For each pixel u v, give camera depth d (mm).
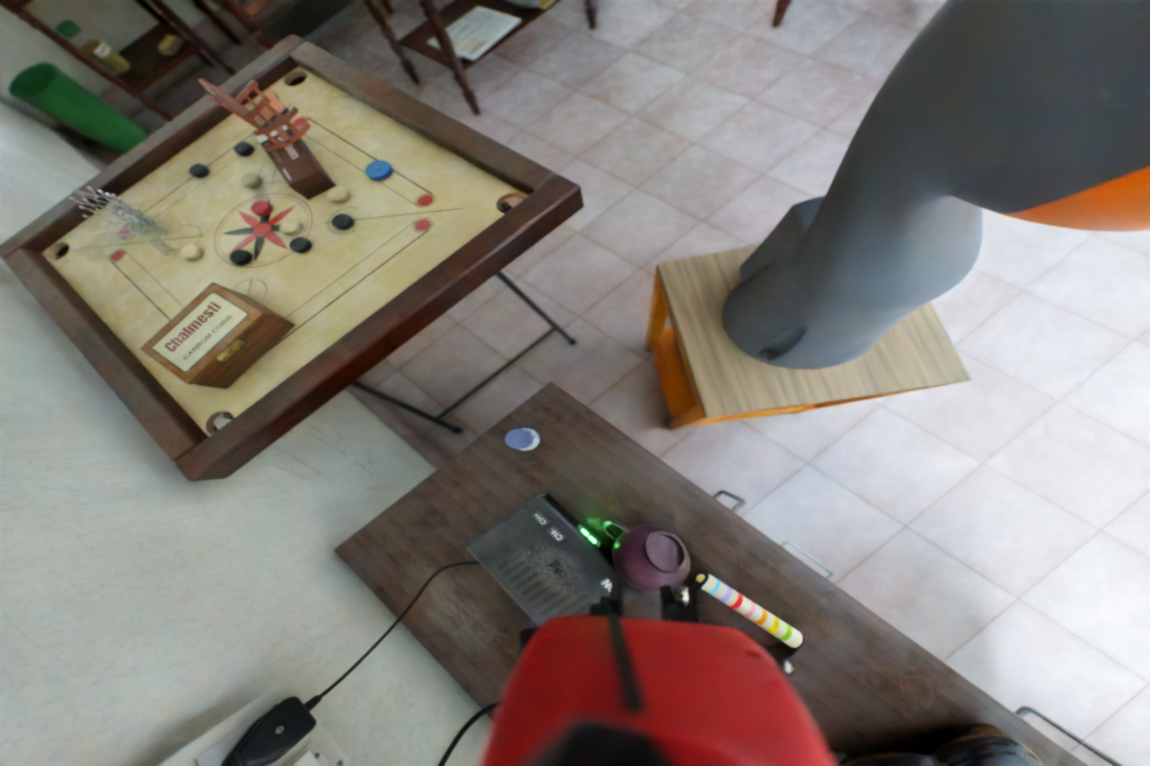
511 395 1067
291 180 466
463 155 462
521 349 1096
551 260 1151
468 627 426
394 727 341
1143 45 138
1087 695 741
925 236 287
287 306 458
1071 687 747
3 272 553
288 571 414
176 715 258
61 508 326
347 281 454
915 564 833
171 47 1372
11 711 216
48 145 1292
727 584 398
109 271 518
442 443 1064
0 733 208
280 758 253
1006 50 162
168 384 457
